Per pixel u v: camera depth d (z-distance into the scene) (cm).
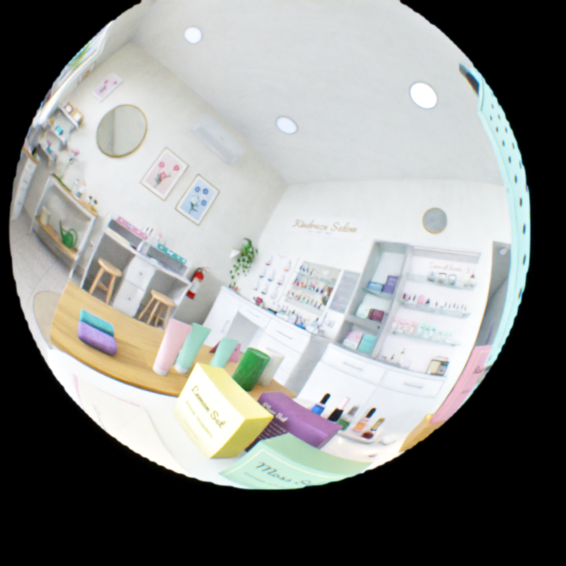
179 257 246.1
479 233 129.8
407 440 12.3
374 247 196.4
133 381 22.7
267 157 345.3
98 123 173.7
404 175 227.6
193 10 110.4
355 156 249.1
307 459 8.1
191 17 122.9
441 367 90.5
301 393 144.0
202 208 288.6
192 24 135.3
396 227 210.7
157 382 27.6
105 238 200.4
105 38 73.8
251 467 8.0
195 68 211.5
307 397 138.2
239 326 237.2
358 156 246.2
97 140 177.3
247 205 338.6
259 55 169.3
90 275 187.7
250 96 234.2
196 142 272.8
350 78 154.2
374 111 175.0
